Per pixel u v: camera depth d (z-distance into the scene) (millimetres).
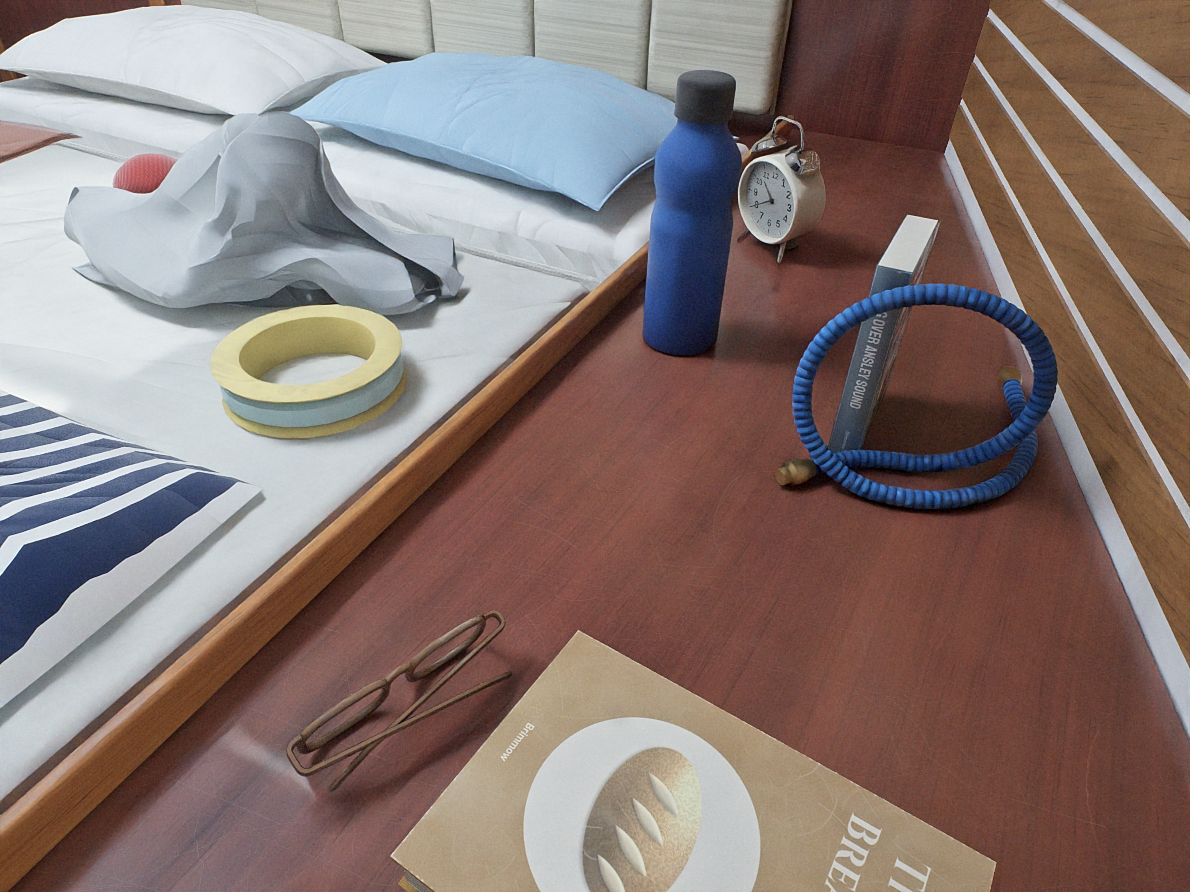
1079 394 651
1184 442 500
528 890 356
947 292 533
